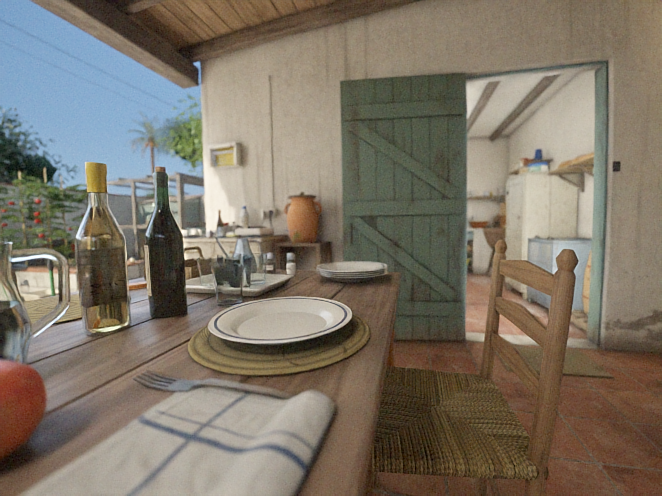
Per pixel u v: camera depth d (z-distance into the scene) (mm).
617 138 1851
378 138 2119
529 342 2132
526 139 4510
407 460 568
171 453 217
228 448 222
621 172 1859
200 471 201
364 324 498
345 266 1043
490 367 848
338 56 2302
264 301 577
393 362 1037
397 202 2137
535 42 1934
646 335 1881
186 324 531
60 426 251
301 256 2514
